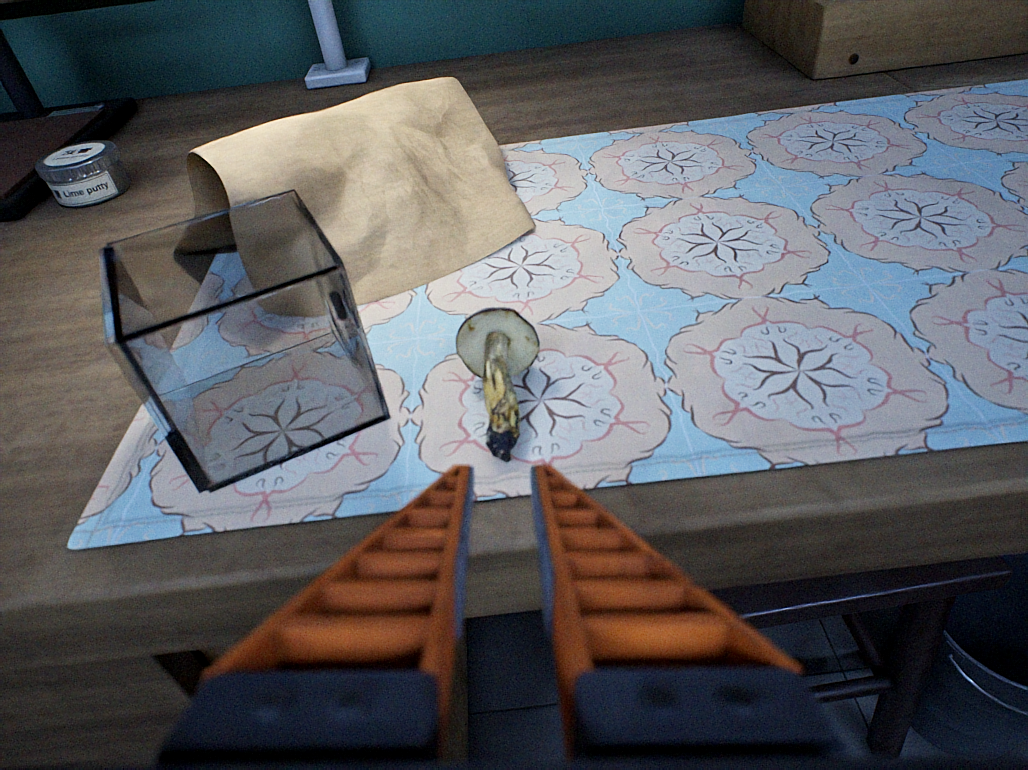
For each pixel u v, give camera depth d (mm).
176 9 657
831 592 646
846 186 400
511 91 599
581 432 268
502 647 1112
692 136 480
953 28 523
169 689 303
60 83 693
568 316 328
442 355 315
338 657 96
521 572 242
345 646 95
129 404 313
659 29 699
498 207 401
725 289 332
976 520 240
